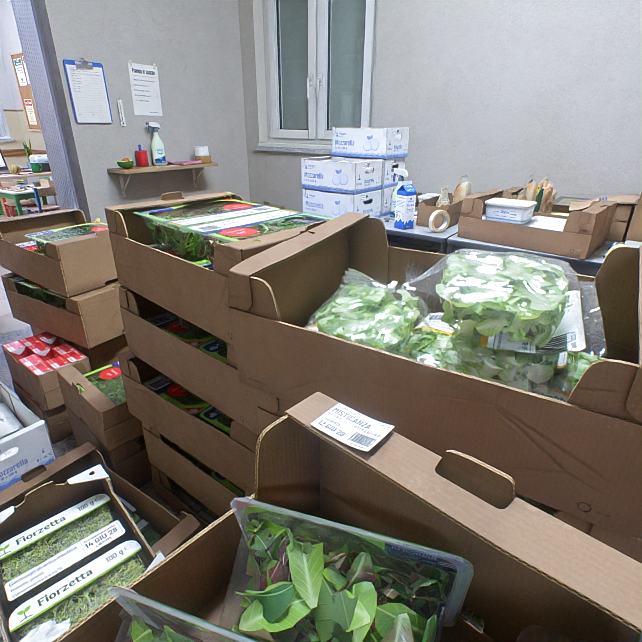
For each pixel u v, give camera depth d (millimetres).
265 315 670
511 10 2257
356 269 1012
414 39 2581
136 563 694
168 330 1269
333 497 556
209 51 3127
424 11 2500
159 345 1167
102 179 2737
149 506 1382
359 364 596
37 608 620
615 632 343
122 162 2679
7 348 1868
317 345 629
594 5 2061
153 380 1396
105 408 1414
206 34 3074
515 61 2320
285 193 3551
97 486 823
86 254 1760
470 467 391
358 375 606
